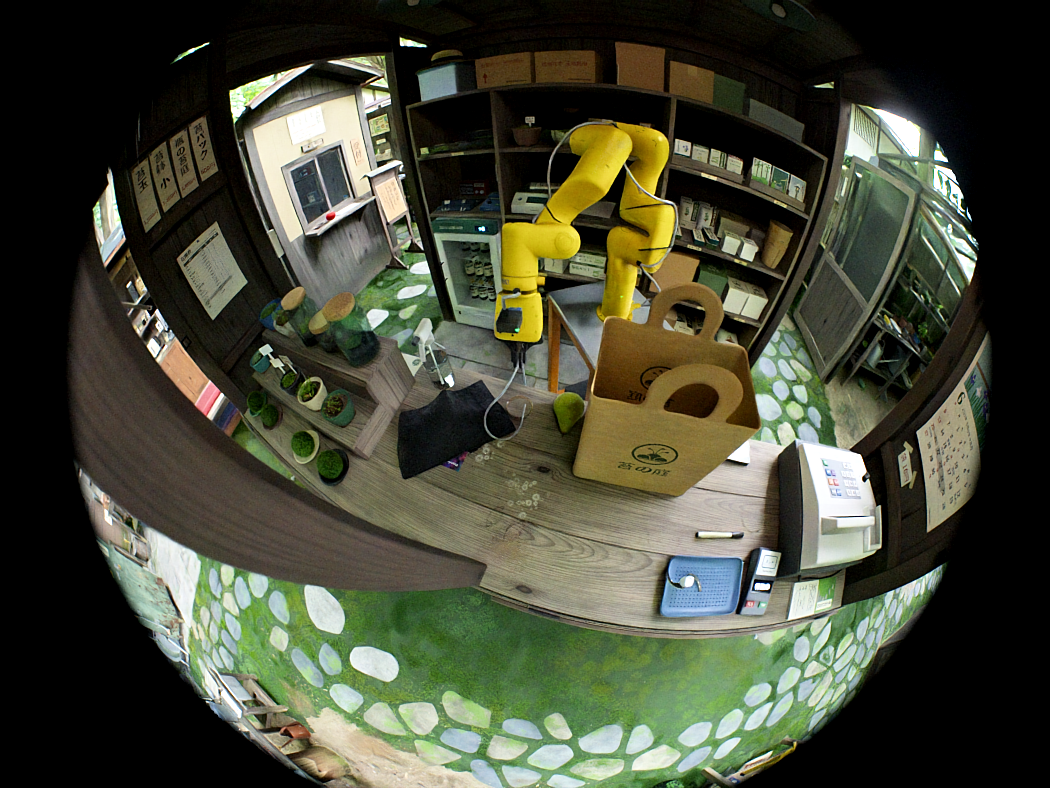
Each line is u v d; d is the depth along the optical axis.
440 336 2.171
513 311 0.545
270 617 0.735
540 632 0.929
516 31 0.861
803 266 0.955
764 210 1.187
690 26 0.535
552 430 0.705
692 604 0.395
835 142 0.422
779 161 0.928
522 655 0.851
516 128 1.126
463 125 1.477
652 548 0.499
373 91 6.392
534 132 1.104
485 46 0.983
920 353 0.756
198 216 0.398
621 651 0.821
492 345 2.079
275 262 0.791
